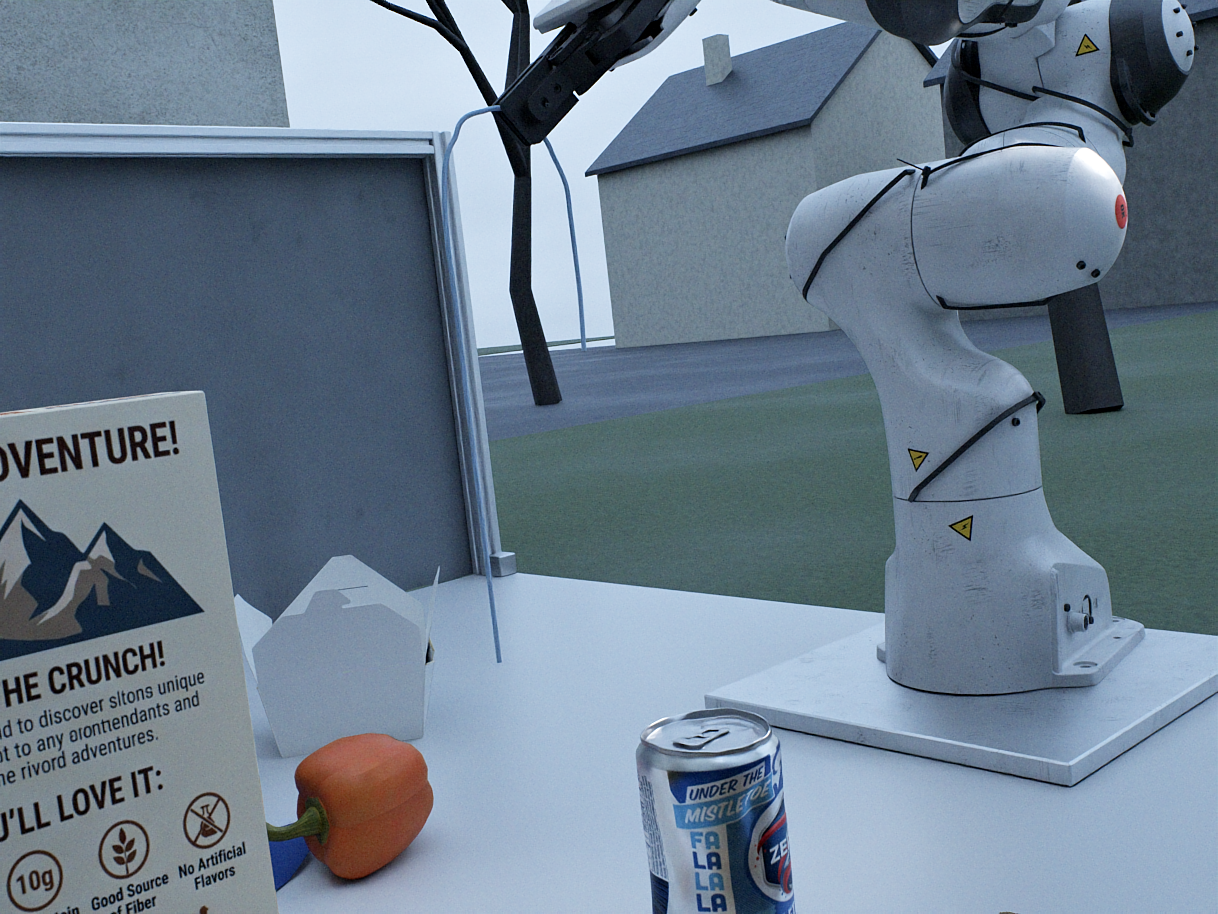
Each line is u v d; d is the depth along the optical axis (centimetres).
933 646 96.8
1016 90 117.3
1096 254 89.0
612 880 74.4
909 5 83.3
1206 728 87.9
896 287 95.9
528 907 72.1
